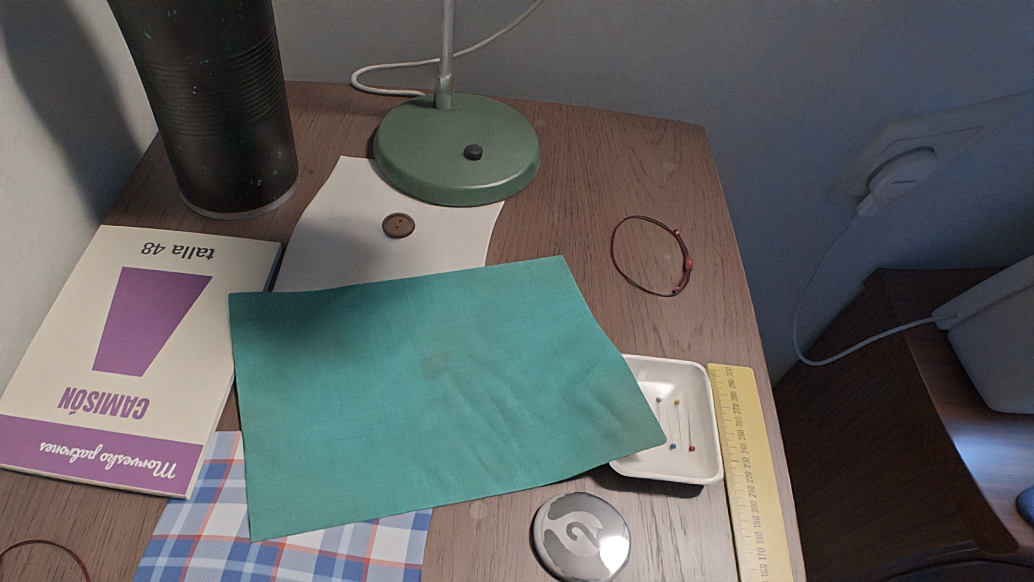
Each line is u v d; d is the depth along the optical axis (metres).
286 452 0.349
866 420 0.709
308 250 0.432
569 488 0.345
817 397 0.822
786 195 0.647
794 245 0.709
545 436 0.358
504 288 0.418
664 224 0.457
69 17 0.403
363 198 0.461
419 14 0.530
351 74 0.593
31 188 0.379
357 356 0.385
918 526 0.614
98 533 0.324
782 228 0.690
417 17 0.533
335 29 0.551
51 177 0.397
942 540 0.589
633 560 0.324
